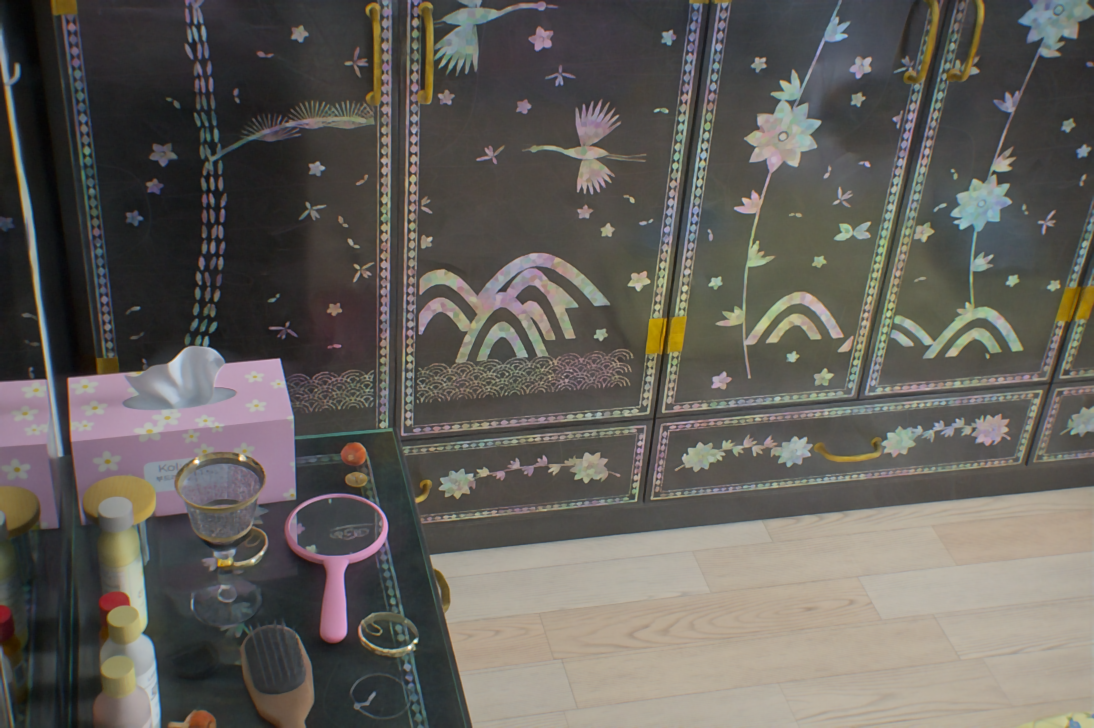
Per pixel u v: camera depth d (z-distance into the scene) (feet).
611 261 8.275
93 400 5.855
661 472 9.215
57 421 8.072
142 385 5.798
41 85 9.063
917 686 8.776
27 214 6.372
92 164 7.286
